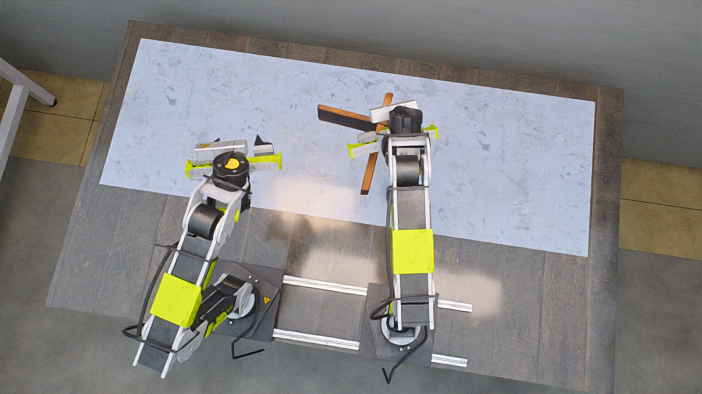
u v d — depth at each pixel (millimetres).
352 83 1524
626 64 1564
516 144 1480
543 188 1448
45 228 2186
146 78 1525
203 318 1022
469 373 2051
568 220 1426
